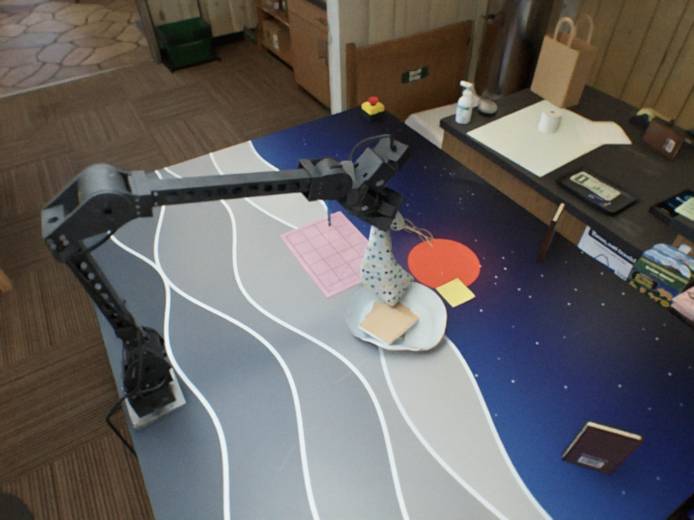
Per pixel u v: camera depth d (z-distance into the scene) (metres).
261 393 1.096
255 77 4.297
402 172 1.702
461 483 0.943
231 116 3.794
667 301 1.361
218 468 0.976
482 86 2.683
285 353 1.171
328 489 0.942
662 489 0.924
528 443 0.997
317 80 3.642
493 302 1.269
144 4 4.272
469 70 3.117
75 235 0.701
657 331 1.189
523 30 2.364
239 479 0.960
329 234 1.473
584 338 1.180
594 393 1.074
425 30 2.755
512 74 2.526
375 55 2.594
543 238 1.440
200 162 1.781
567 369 1.119
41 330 2.322
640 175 1.721
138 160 3.376
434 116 2.835
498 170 1.893
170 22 4.475
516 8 2.311
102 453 1.880
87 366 2.169
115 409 1.019
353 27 2.500
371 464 0.975
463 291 1.298
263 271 1.372
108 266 1.402
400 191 1.624
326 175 0.856
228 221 1.534
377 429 1.027
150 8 4.316
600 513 0.897
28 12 5.813
